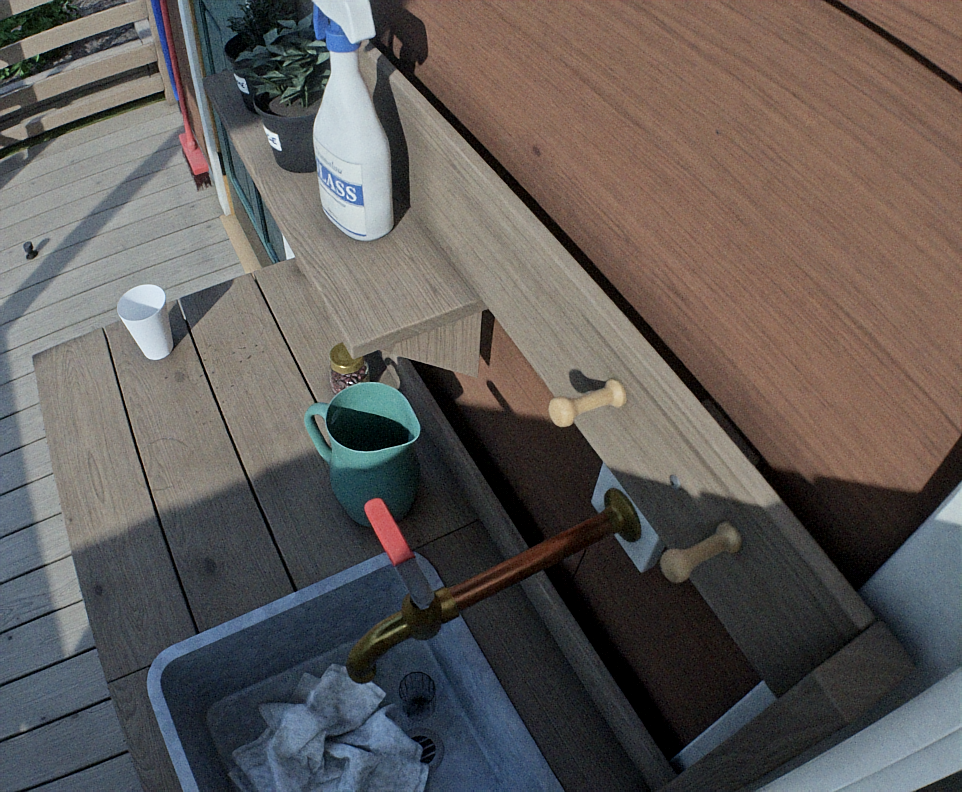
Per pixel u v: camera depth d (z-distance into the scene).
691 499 0.545
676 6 0.441
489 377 0.988
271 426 1.142
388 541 0.618
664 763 0.800
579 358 0.623
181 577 0.984
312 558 1.014
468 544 1.038
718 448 0.495
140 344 1.176
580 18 0.527
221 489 1.071
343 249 0.805
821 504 0.488
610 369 0.584
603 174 0.588
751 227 0.469
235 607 0.964
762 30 0.391
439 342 0.818
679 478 0.550
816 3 0.352
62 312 2.433
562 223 0.663
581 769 0.859
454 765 1.005
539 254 0.619
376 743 0.981
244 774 0.974
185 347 1.231
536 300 0.655
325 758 0.994
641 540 0.690
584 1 0.516
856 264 0.393
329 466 1.104
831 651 0.450
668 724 0.847
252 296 1.307
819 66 0.367
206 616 0.953
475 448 1.142
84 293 2.491
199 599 0.967
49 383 1.173
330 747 0.967
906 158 0.341
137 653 0.914
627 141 0.548
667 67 0.469
